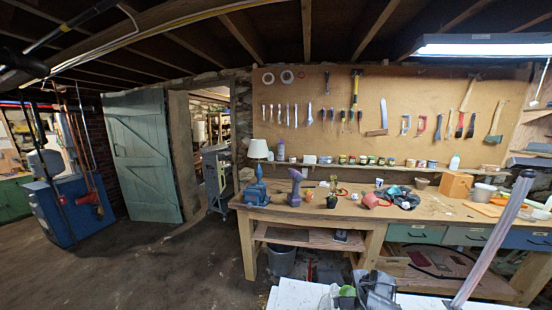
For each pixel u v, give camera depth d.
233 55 1.557
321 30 1.144
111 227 1.865
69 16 0.581
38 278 1.069
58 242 1.362
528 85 0.890
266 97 1.501
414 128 1.174
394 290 0.276
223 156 2.167
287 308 0.522
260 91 1.419
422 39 0.648
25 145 2.032
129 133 1.718
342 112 1.270
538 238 0.659
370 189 1.247
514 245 0.701
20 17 0.602
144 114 1.676
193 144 3.299
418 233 0.834
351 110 1.247
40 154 1.168
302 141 1.444
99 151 2.054
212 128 4.272
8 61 0.549
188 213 2.184
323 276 1.326
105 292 1.049
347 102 1.268
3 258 1.203
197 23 0.983
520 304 0.781
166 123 1.852
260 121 1.489
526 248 0.687
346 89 1.243
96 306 0.940
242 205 0.959
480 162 1.087
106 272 1.222
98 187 1.751
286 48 1.424
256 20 1.032
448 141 1.123
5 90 0.875
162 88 1.647
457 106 1.045
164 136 1.782
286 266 1.308
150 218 2.052
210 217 2.323
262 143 1.269
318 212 0.953
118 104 1.642
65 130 1.501
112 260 1.361
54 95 1.255
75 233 1.495
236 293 1.174
